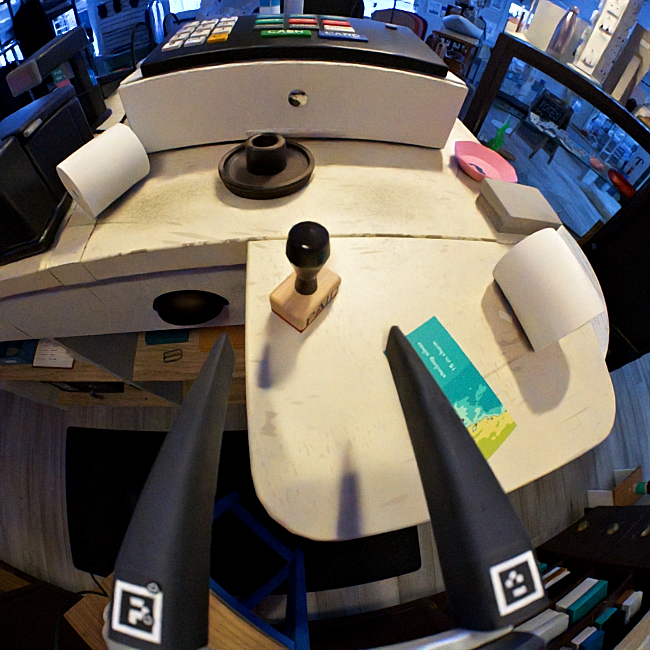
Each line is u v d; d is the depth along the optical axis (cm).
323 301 18.8
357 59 22.2
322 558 91.9
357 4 95.6
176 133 26.0
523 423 17.9
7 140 11.5
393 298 21.5
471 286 23.0
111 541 80.4
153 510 5.8
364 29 24.1
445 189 29.1
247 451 109.6
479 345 20.5
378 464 16.1
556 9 42.3
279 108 26.0
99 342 55.2
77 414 104.0
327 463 15.9
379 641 55.0
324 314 20.3
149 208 23.8
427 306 21.5
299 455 16.0
